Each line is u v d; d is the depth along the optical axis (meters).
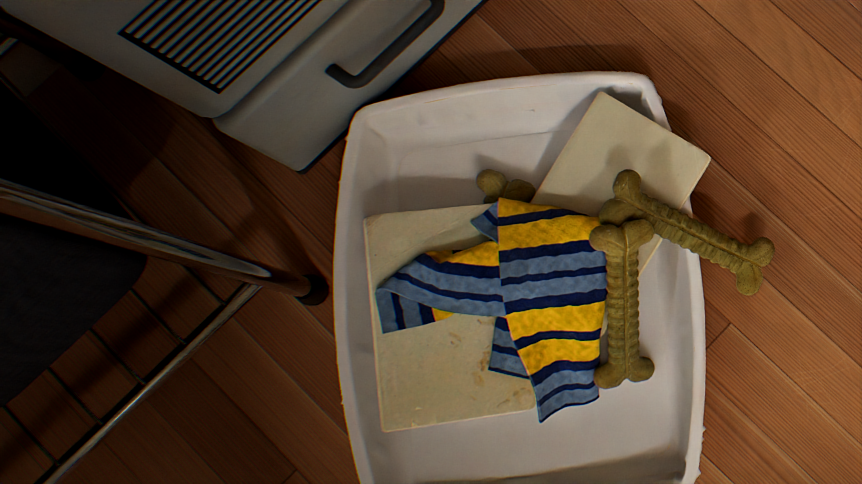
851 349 1.195
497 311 1.131
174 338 1.200
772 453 1.172
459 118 1.224
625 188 1.109
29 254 0.839
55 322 0.926
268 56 1.002
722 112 1.253
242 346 1.198
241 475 1.169
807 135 1.247
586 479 1.156
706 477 1.167
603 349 1.191
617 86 1.197
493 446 1.169
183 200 1.233
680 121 1.251
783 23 1.275
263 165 1.241
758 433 1.177
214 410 1.183
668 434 1.172
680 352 1.173
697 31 1.274
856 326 1.201
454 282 1.122
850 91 1.258
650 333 1.194
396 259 1.135
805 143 1.245
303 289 1.160
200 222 1.227
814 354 1.194
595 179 1.174
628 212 1.109
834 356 1.194
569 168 1.182
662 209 1.125
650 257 1.151
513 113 1.229
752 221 1.226
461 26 1.249
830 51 1.268
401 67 1.203
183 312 1.206
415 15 1.150
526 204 1.159
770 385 1.187
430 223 1.154
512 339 1.136
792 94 1.257
